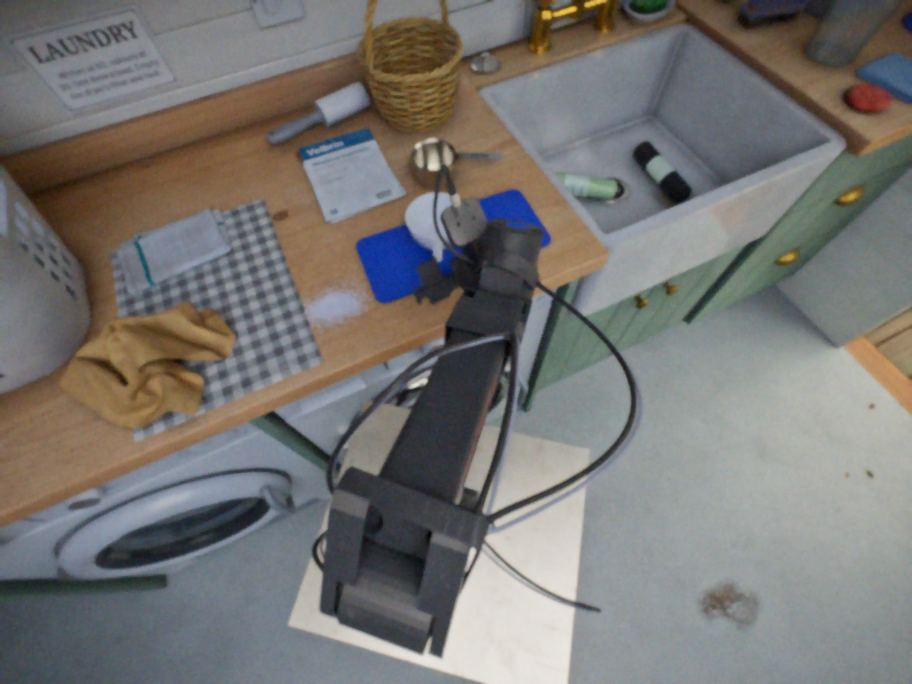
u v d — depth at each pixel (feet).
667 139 4.010
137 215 2.664
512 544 2.064
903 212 4.232
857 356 5.326
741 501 4.610
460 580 0.814
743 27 3.373
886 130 2.798
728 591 4.241
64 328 2.111
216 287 2.394
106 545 2.721
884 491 4.611
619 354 1.260
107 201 2.727
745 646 4.037
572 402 5.169
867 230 4.575
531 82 3.282
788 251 4.482
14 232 1.893
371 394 3.006
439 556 0.809
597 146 3.997
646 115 4.138
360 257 2.443
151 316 2.102
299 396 2.189
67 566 2.776
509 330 1.271
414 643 0.879
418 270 1.901
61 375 2.179
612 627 4.137
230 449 2.749
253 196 2.707
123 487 2.520
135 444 2.004
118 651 4.173
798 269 5.345
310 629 1.934
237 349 2.212
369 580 0.905
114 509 2.786
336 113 2.888
